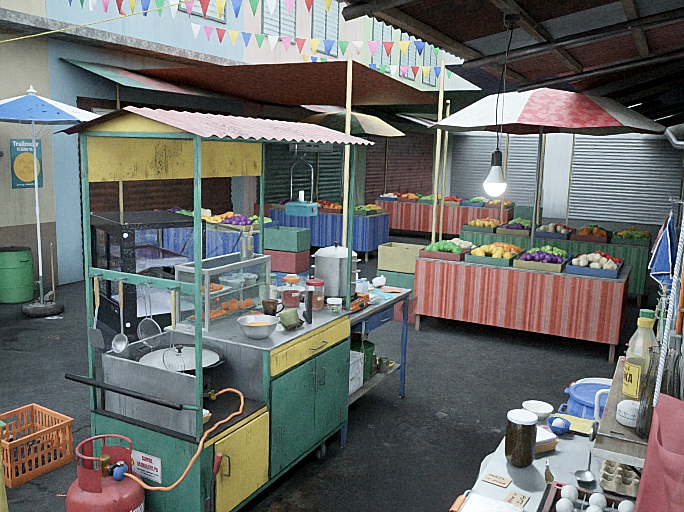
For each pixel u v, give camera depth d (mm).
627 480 1861
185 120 2458
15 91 7046
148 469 2659
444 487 3363
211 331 3109
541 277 5631
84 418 4073
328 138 3057
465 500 1773
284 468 3115
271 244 7773
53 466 3421
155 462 2633
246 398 2953
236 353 2959
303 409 3191
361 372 4083
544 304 5651
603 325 5439
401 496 3263
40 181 7439
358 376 4048
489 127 7281
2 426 3523
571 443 2144
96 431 2784
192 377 2516
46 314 6371
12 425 3573
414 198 12861
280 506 3139
